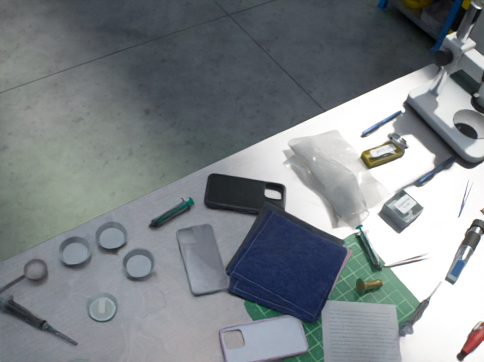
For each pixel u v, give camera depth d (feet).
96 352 3.284
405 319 3.661
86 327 3.364
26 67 8.457
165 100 8.416
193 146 7.965
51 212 7.036
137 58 8.874
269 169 4.266
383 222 4.114
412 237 4.069
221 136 8.142
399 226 4.106
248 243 3.775
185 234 3.839
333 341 3.507
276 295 3.572
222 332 3.445
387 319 3.643
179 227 3.865
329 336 3.523
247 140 8.161
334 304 3.659
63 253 3.630
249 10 9.970
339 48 9.671
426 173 4.451
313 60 9.392
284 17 9.982
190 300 3.560
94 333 3.350
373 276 3.823
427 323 3.677
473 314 3.759
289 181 4.223
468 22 4.281
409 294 3.775
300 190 4.187
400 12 10.564
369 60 9.590
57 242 3.673
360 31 10.038
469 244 3.968
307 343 3.437
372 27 10.158
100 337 3.340
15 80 8.272
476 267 3.987
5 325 3.300
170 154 7.828
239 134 8.209
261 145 4.395
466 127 4.669
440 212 4.238
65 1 9.491
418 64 9.711
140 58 8.883
